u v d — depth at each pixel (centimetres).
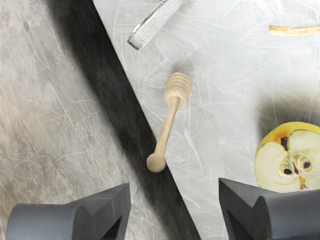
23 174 27.6
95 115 37.9
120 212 18.0
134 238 39.6
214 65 38.3
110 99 41.2
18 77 29.2
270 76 37.9
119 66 44.5
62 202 30.8
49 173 30.2
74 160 33.4
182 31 37.1
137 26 37.3
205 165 44.1
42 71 31.9
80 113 35.7
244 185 17.6
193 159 43.9
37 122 30.1
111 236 17.4
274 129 38.0
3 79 27.6
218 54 37.7
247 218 14.8
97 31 41.6
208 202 46.6
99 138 37.7
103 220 15.5
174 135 42.8
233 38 36.7
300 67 37.0
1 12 28.7
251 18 35.5
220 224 48.0
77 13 38.6
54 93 32.8
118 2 36.6
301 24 35.0
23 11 31.1
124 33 38.0
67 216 12.7
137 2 36.4
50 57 33.3
